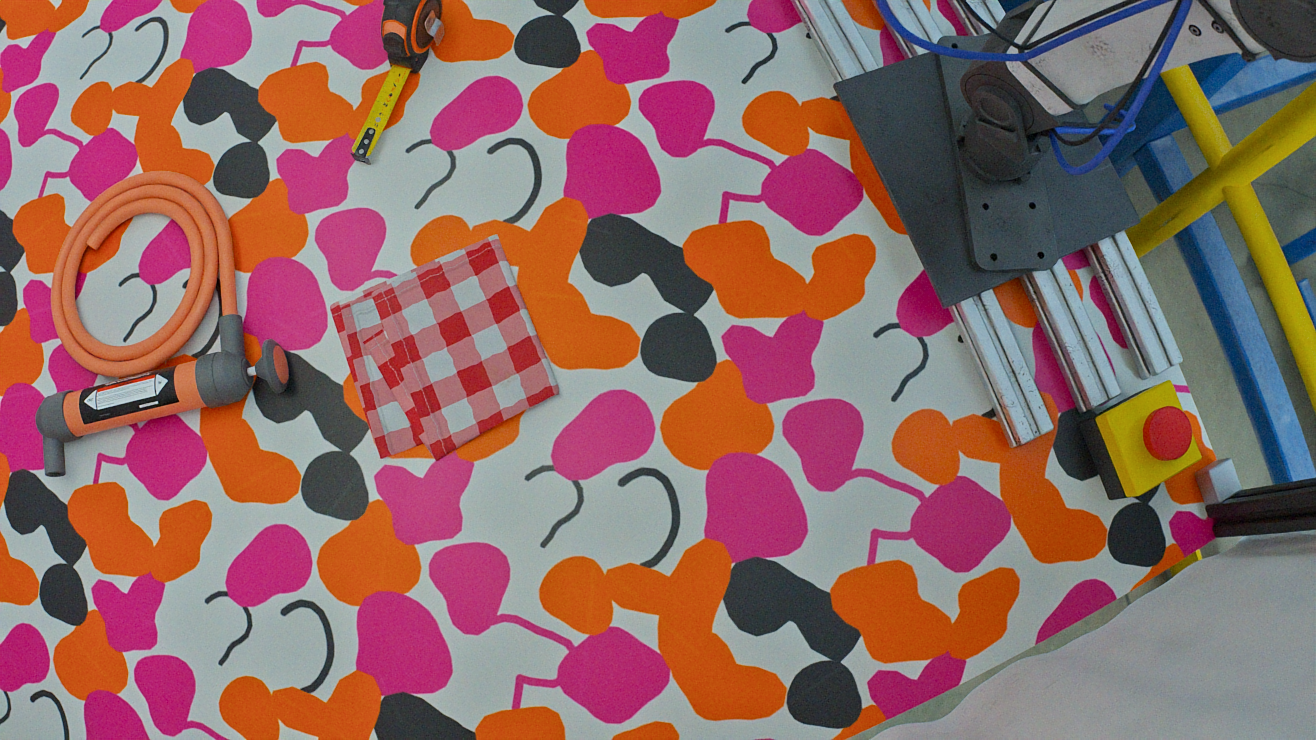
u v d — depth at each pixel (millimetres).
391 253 746
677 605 691
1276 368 1285
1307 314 981
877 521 702
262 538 701
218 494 708
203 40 791
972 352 718
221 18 796
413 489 709
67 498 706
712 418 719
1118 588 688
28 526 700
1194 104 1038
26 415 720
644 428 718
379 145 766
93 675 675
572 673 681
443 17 790
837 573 695
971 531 700
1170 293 1630
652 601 692
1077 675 571
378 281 742
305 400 723
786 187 755
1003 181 708
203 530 702
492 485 709
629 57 780
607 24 787
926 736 617
